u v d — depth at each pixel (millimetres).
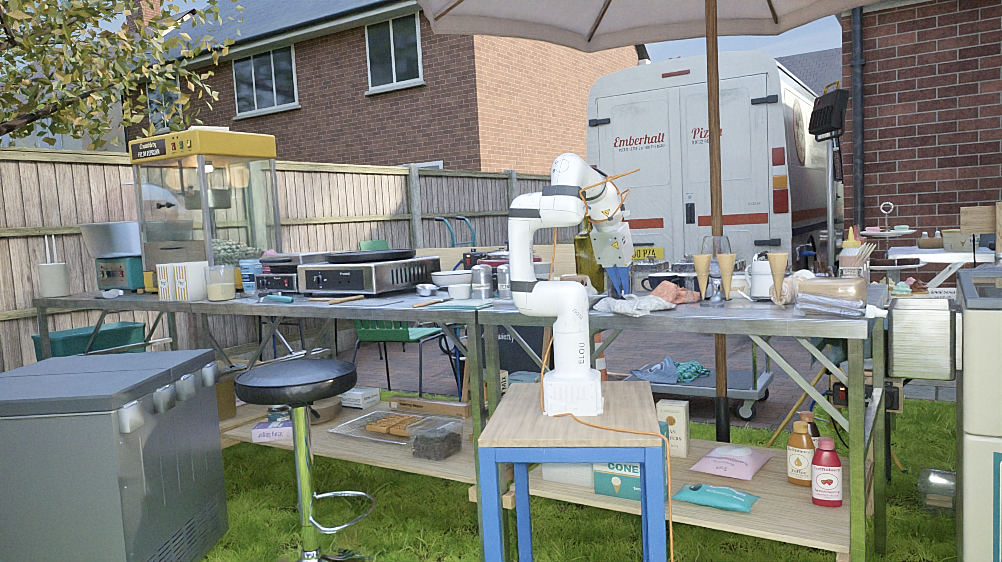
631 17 3732
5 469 1888
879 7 4654
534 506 2664
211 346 5204
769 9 3659
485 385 2637
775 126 6372
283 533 2530
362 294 2681
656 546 1338
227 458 3402
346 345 6351
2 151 4018
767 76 6366
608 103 7193
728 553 2243
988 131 4414
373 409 3029
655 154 6987
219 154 3035
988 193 4446
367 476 3092
